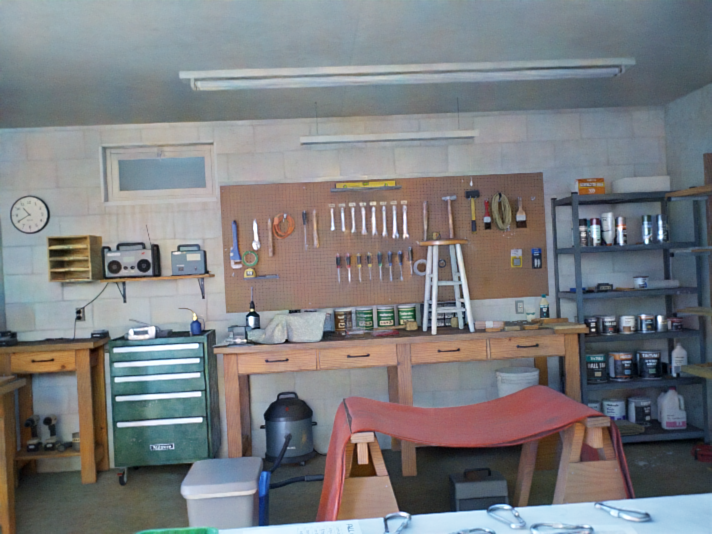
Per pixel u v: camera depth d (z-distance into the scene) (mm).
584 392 4833
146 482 4677
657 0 3114
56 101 4338
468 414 3305
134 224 5090
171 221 5108
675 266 5303
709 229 4672
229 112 4868
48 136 5052
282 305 5140
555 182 5298
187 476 2792
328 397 5185
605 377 4937
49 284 5050
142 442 4614
